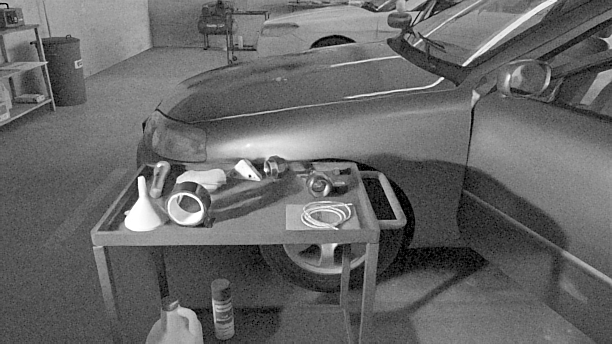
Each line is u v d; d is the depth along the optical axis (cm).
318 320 159.1
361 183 126.9
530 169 152.8
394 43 289.9
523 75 147.7
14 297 204.2
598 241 132.0
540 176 149.3
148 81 622.1
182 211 111.4
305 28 535.6
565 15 184.3
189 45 927.2
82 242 247.3
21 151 373.2
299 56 272.0
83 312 195.9
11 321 190.0
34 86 516.5
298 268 203.9
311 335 152.4
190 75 661.3
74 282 215.0
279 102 193.7
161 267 151.6
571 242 140.6
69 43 480.2
